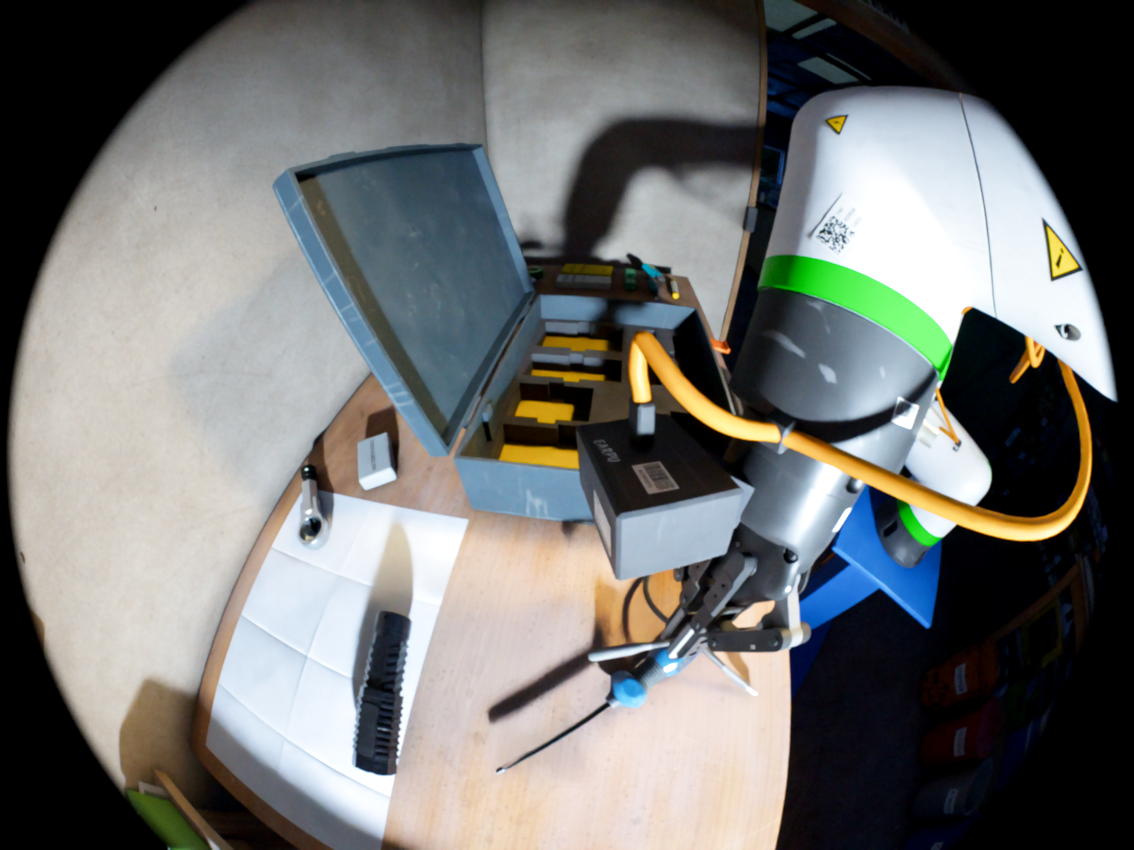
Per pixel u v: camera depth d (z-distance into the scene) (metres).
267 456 0.335
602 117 0.661
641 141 0.702
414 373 0.273
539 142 0.742
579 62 0.522
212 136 0.097
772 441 0.112
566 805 0.167
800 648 0.880
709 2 0.250
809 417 0.105
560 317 0.551
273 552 0.303
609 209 0.885
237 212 0.195
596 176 0.809
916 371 0.078
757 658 0.238
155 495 0.168
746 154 0.652
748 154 0.650
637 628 0.267
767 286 0.121
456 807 0.160
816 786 0.528
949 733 0.331
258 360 0.301
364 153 0.168
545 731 0.211
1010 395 0.638
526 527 0.337
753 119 0.556
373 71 0.252
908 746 0.474
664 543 0.111
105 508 0.099
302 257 0.325
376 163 0.199
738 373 0.141
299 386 0.380
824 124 0.065
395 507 0.352
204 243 0.170
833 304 0.093
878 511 0.484
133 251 0.081
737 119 0.573
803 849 0.354
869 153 0.054
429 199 0.279
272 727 0.173
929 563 0.400
